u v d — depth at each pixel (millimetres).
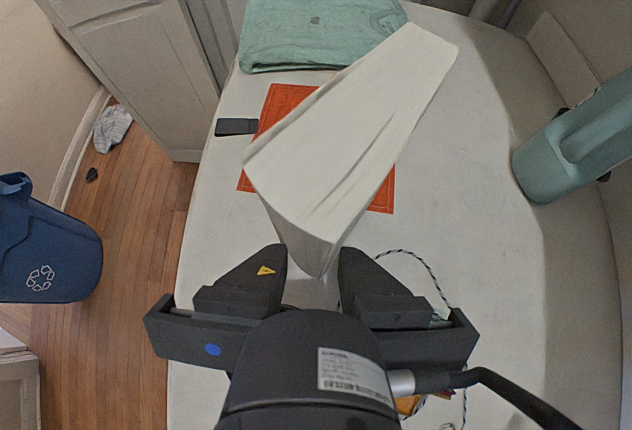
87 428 853
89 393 920
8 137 781
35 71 838
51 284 787
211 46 663
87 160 1350
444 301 220
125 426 879
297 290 231
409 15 371
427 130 282
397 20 347
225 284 122
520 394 52
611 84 123
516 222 245
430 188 259
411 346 87
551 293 217
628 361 166
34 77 845
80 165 1342
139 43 528
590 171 167
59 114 1107
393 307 97
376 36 326
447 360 90
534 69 340
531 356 198
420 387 74
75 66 1121
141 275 1122
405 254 238
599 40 208
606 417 155
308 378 54
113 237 1184
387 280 132
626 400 149
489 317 215
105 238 1183
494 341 207
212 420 193
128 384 954
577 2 222
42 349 975
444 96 301
